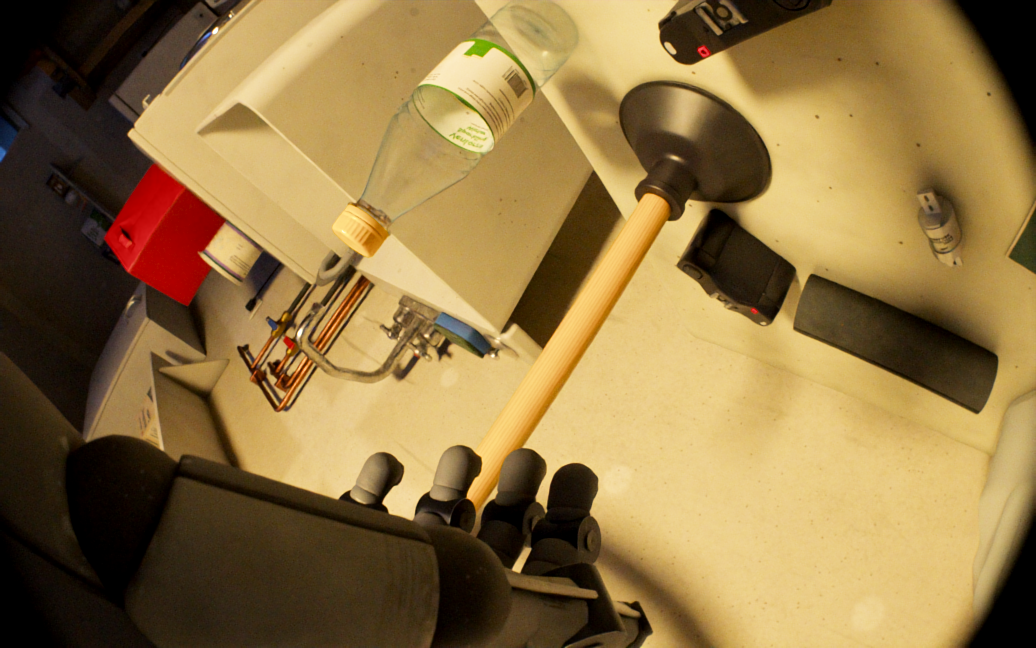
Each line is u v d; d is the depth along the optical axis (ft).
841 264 1.145
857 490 1.563
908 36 0.493
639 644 0.316
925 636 1.055
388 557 0.186
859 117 0.728
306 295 4.966
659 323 2.528
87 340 9.101
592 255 3.035
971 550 1.103
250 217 3.621
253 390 4.640
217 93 3.089
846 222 1.004
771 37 0.720
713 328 2.068
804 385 1.925
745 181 1.077
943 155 0.626
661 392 2.326
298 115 1.552
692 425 2.151
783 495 1.750
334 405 3.708
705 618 1.657
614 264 1.051
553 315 2.960
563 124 2.408
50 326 8.285
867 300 1.106
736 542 1.763
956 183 0.645
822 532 1.570
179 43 7.042
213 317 6.601
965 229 0.705
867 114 0.707
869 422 1.663
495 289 2.383
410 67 1.782
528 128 2.266
